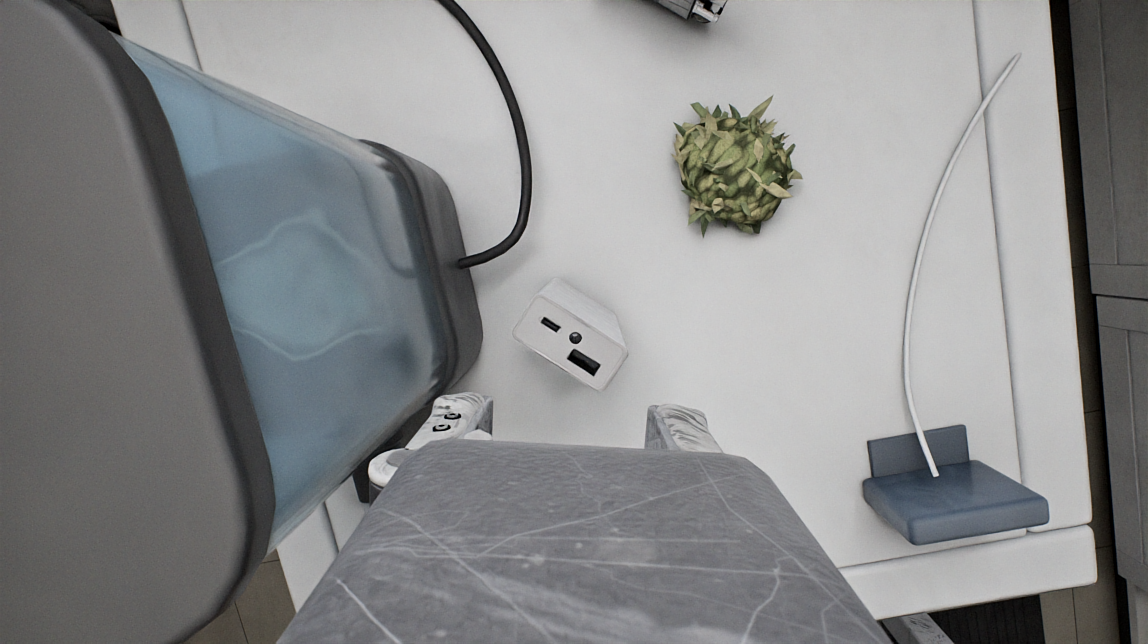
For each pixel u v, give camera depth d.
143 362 0.101
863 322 0.328
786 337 0.330
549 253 0.327
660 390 0.337
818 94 0.310
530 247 0.327
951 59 0.305
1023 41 0.303
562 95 0.314
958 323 0.326
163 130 0.103
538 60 0.312
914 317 0.326
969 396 0.332
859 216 0.319
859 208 0.318
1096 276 1.023
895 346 0.329
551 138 0.318
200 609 0.108
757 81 0.310
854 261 0.323
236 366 0.110
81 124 0.096
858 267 0.323
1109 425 1.060
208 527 0.106
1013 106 0.308
